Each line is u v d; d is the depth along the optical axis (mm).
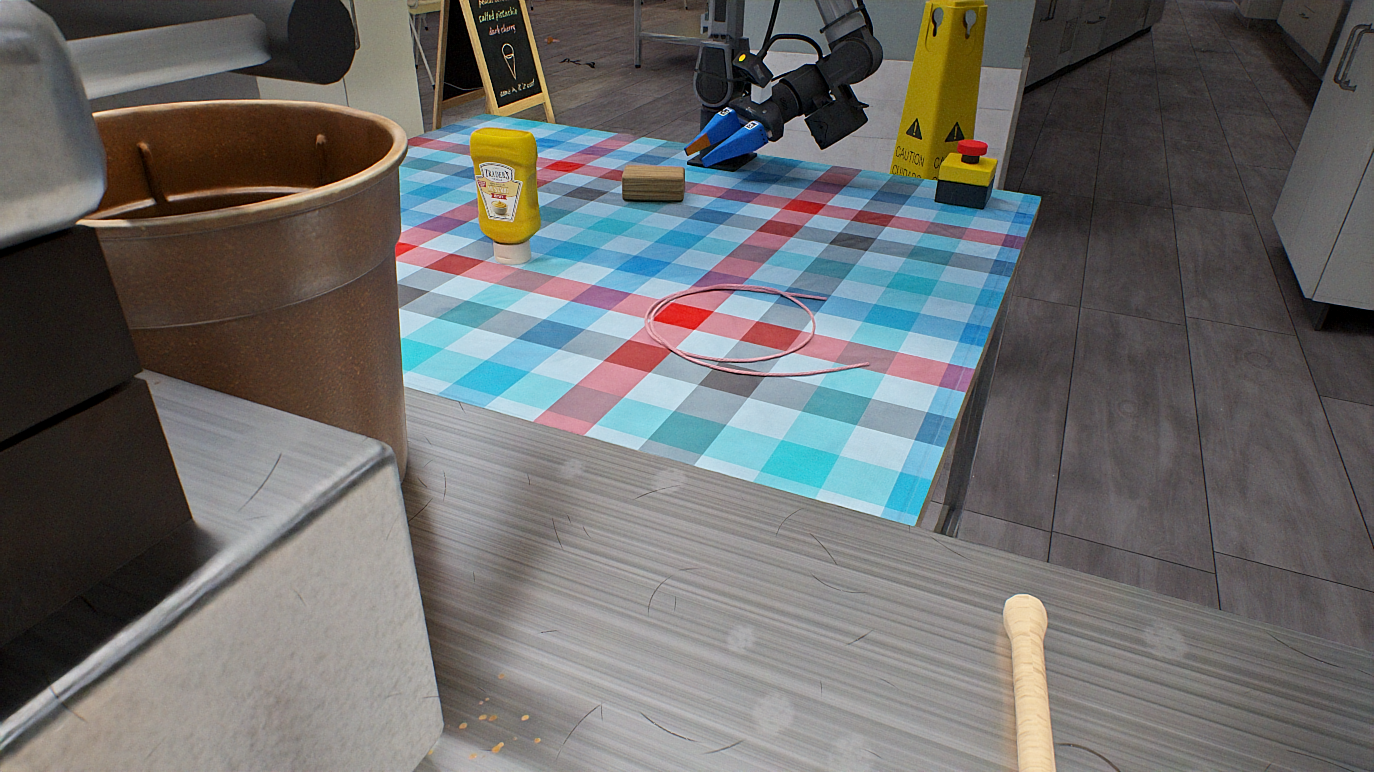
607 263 1011
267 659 194
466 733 298
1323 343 2575
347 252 323
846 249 1066
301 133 404
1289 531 1819
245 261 293
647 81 5554
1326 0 6189
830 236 1103
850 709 310
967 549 385
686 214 1161
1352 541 1796
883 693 316
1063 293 2844
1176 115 5077
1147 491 1927
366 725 234
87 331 161
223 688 184
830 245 1076
